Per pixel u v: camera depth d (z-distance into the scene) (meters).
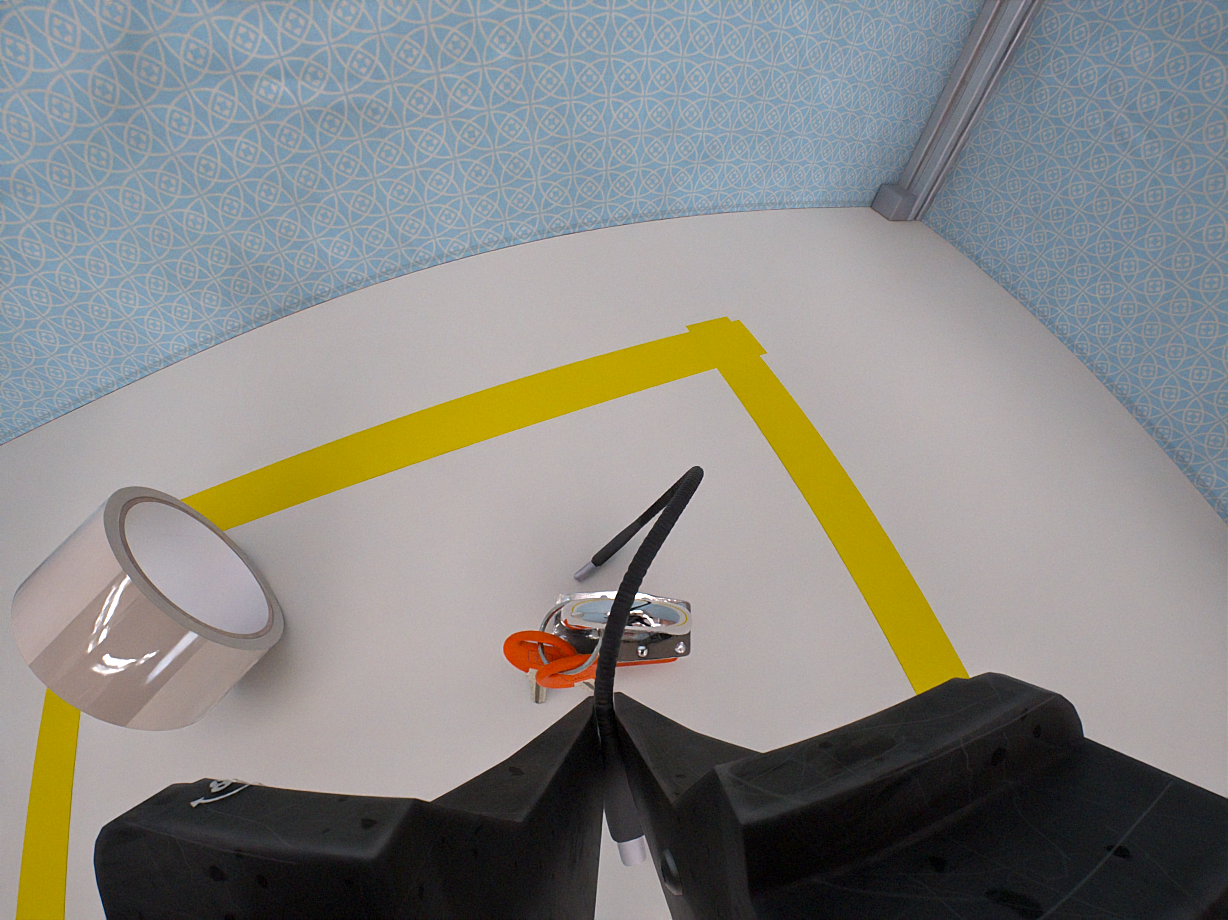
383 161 0.221
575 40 0.199
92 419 0.217
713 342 0.259
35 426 0.210
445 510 0.192
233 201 0.191
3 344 0.157
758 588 0.175
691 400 0.233
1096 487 0.203
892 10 0.215
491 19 0.173
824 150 0.332
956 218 0.370
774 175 0.344
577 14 0.185
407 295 0.285
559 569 0.179
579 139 0.262
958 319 0.299
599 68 0.220
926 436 0.224
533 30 0.187
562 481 0.203
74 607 0.071
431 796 0.123
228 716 0.128
